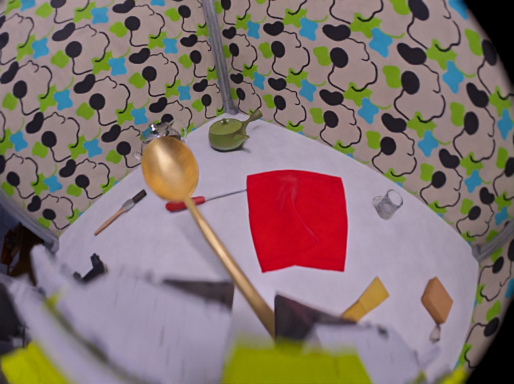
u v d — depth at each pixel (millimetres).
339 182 361
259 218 340
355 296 210
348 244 272
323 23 220
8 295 52
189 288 62
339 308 206
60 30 136
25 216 258
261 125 573
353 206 320
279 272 270
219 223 353
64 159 332
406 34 102
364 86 262
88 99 310
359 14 147
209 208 381
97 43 236
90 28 194
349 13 160
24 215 255
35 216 302
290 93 434
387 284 200
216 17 373
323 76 325
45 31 104
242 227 339
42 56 143
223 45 458
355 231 284
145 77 392
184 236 345
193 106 565
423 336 96
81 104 302
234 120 489
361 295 204
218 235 335
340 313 200
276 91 464
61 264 325
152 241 347
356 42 203
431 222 231
